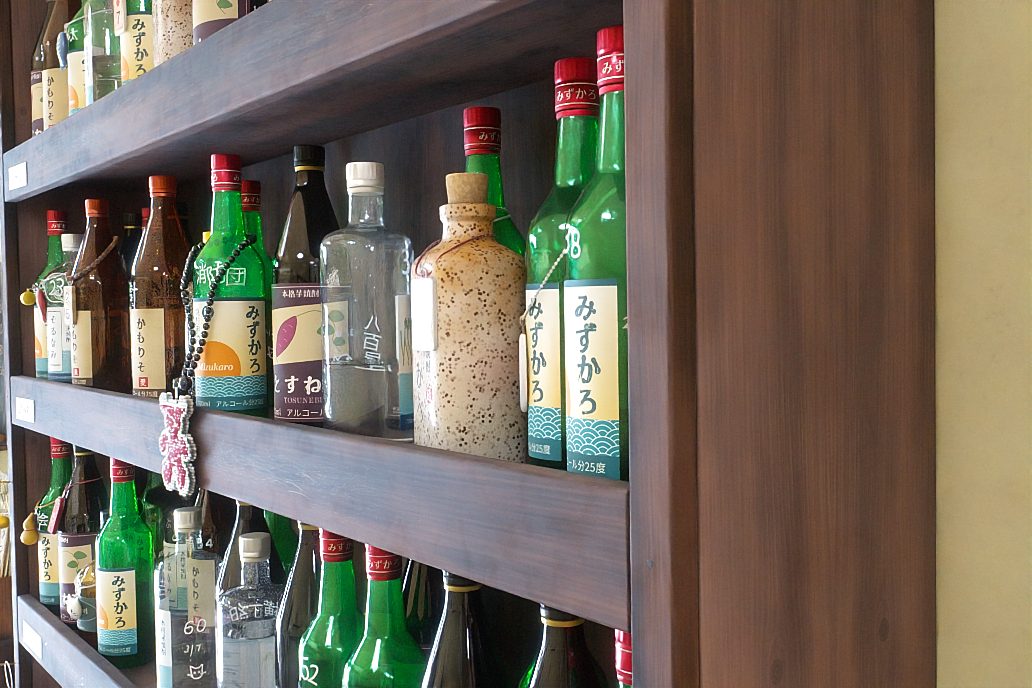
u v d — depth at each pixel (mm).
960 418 651
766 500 549
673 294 499
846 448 597
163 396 1032
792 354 562
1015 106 617
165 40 1147
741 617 536
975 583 647
